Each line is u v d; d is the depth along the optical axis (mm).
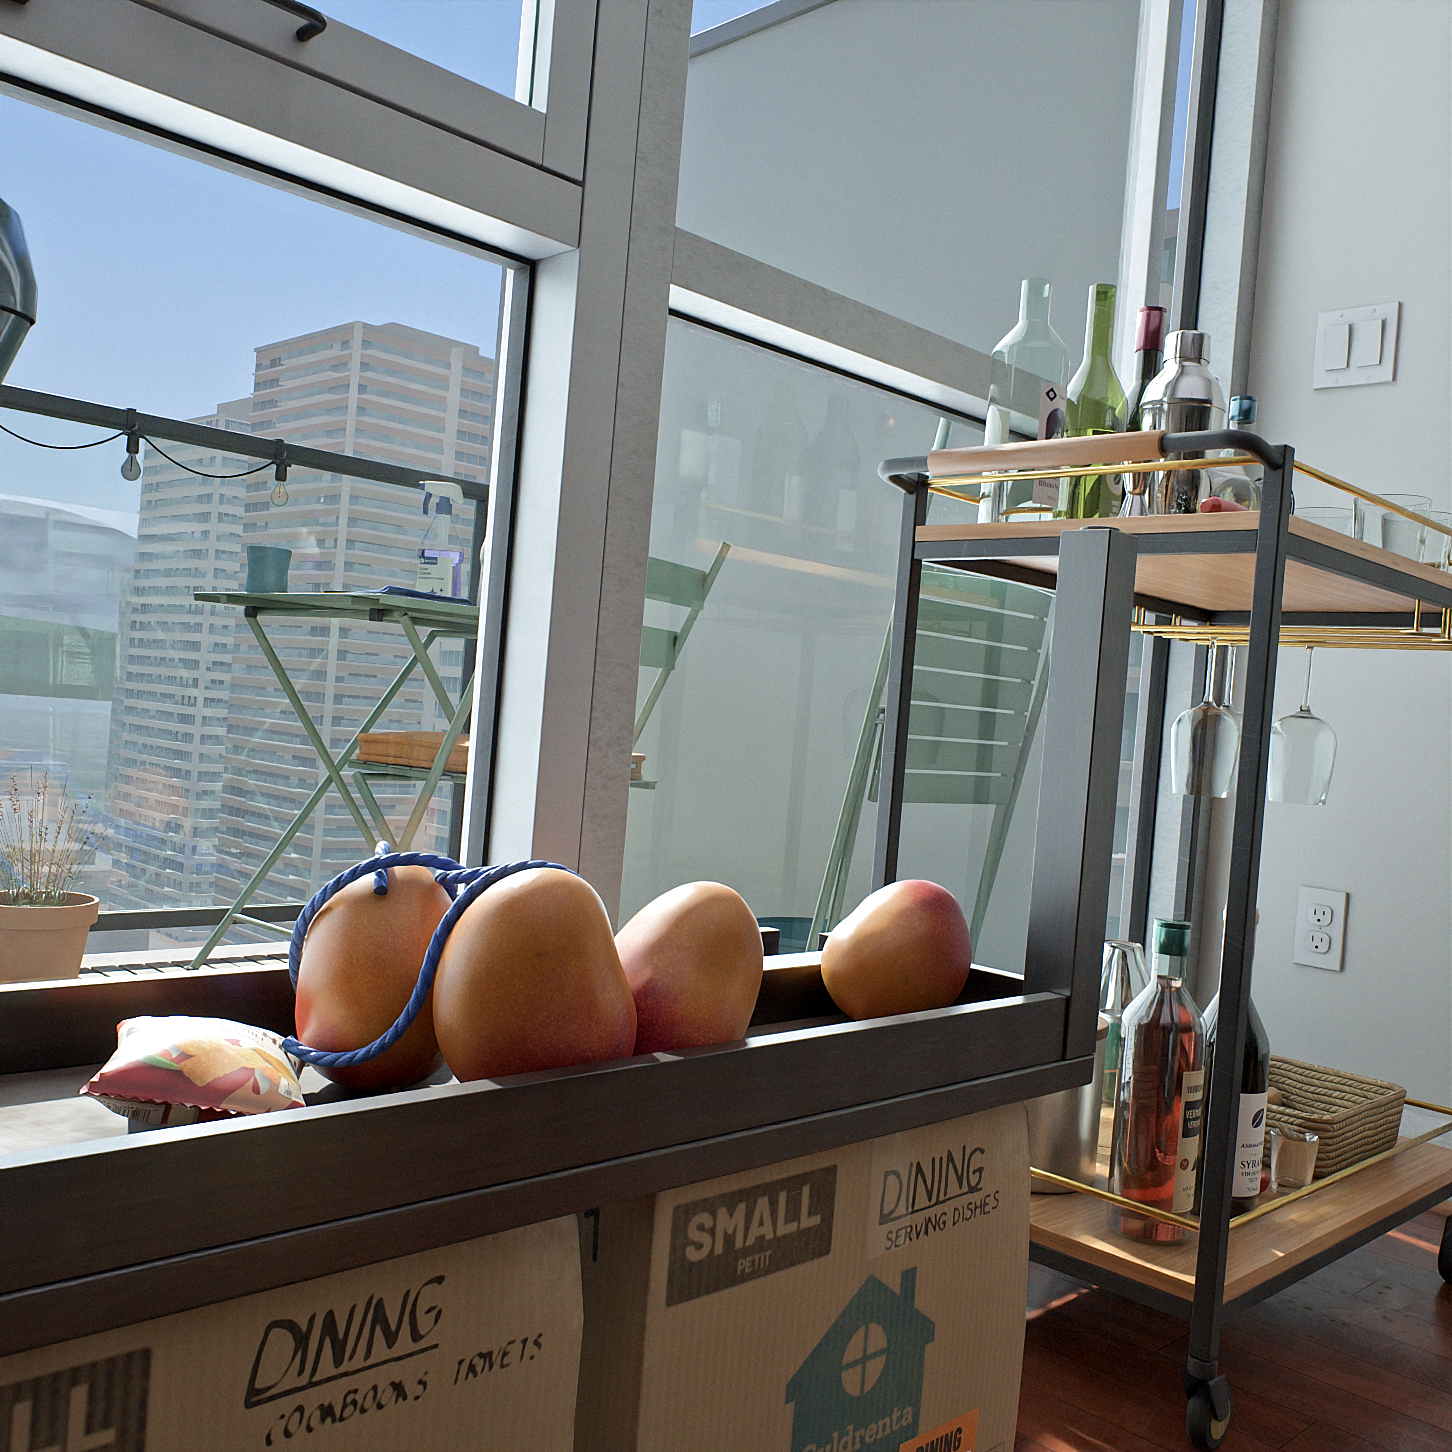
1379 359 2015
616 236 1269
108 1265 577
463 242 1232
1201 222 2165
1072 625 1110
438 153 1137
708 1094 820
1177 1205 1265
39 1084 819
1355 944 2005
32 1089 809
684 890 887
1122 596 1110
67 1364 580
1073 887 1098
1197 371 1425
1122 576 1108
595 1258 849
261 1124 625
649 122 1288
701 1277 844
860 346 1519
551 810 1258
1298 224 2119
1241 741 1178
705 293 1353
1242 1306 1215
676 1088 801
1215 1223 1172
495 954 762
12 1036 836
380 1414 691
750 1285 875
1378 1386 1345
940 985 1123
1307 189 2112
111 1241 577
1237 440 1134
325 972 818
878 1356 972
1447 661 1938
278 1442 651
